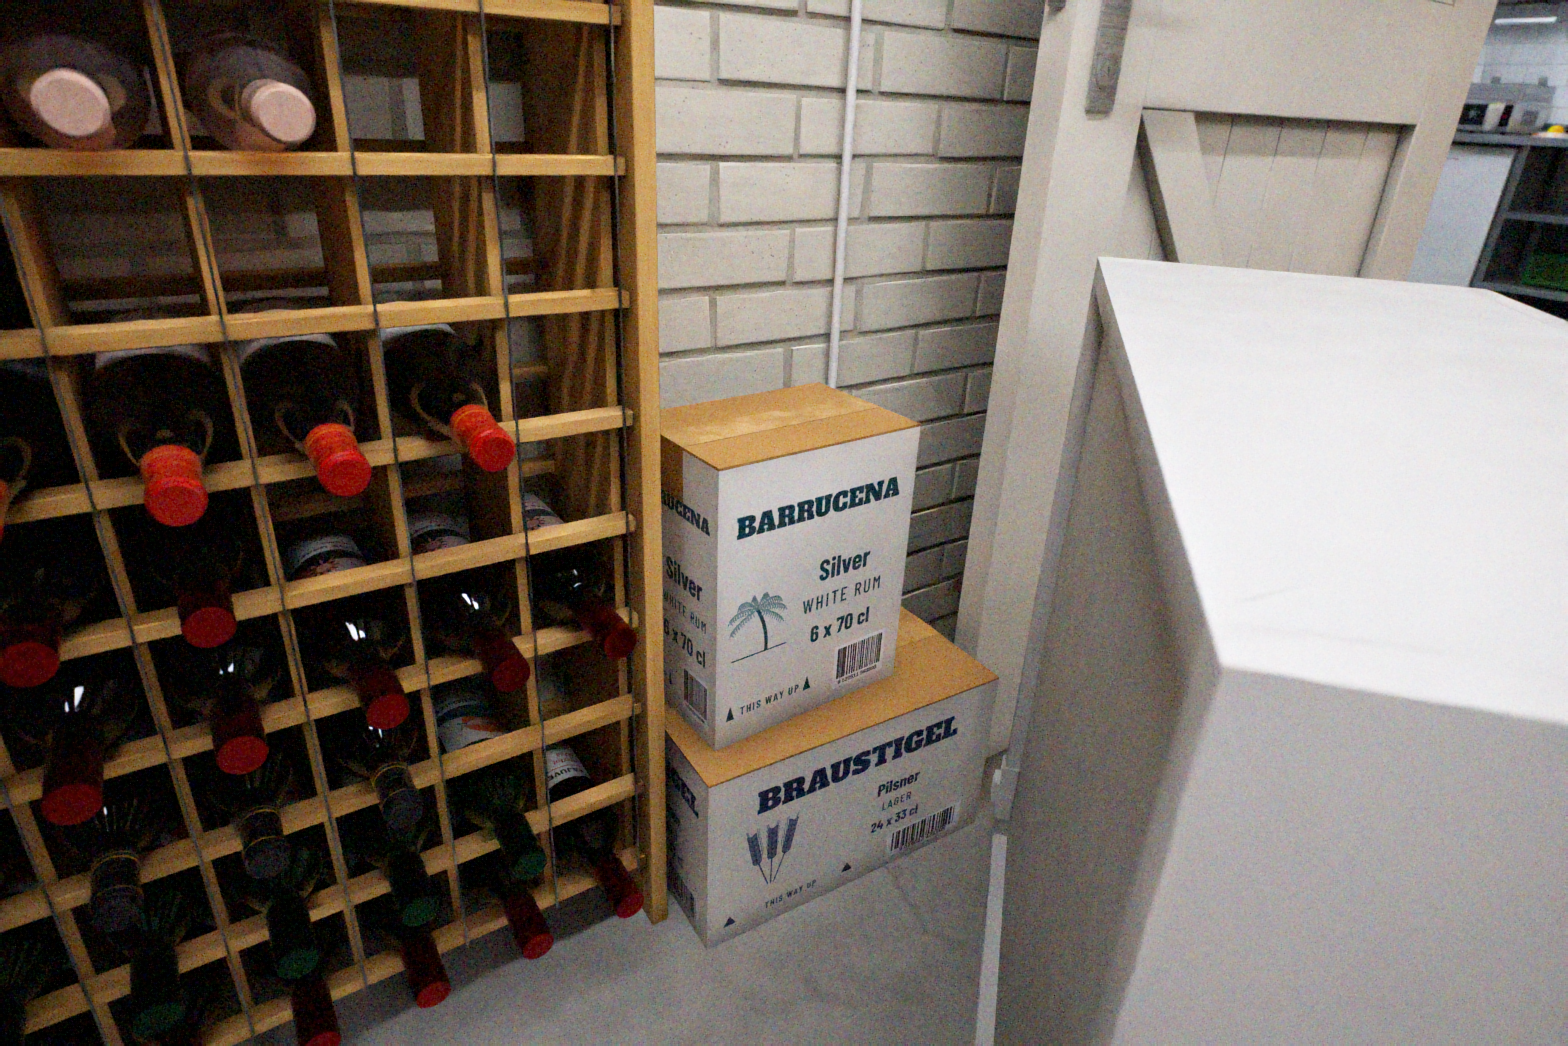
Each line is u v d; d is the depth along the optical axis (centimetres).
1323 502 33.9
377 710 67.9
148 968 70.5
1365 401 46.8
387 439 71.8
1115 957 31.0
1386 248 146.7
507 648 74.2
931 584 154.3
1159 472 36.8
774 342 117.5
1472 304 75.2
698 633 95.7
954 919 109.3
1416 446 40.4
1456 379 51.9
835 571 100.1
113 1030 77.4
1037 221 101.0
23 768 68.0
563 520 98.9
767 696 100.7
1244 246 127.7
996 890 110.4
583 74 72.3
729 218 106.8
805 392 108.4
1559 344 62.1
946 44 114.8
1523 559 30.1
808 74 105.6
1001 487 113.8
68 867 74.2
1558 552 30.8
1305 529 31.5
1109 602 58.0
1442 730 22.7
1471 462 38.8
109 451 73.9
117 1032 77.7
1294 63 115.1
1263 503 33.5
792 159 109.1
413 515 91.5
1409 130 139.0
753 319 113.8
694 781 96.9
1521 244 496.6
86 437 60.9
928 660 116.9
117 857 66.7
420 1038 92.5
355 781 86.9
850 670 108.1
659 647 91.1
